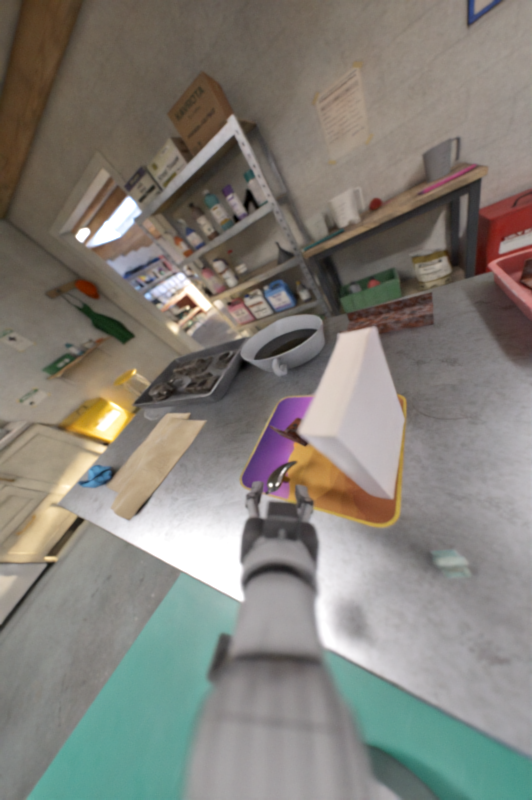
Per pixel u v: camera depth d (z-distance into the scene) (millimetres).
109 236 4616
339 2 933
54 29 1108
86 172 1646
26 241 2223
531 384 261
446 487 228
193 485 396
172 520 361
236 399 537
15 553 1466
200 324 5162
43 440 1662
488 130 1124
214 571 274
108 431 2214
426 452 260
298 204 1547
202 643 336
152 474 457
